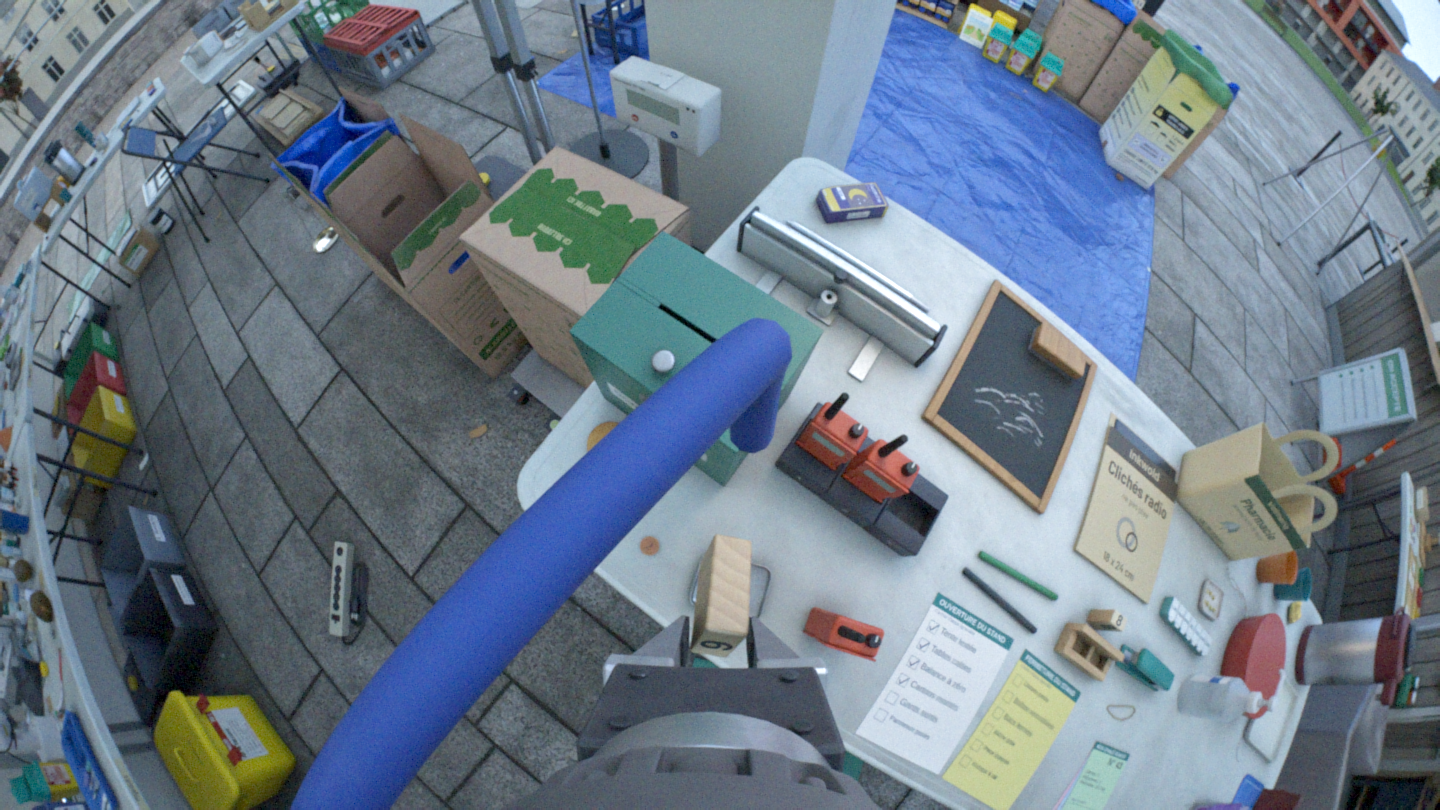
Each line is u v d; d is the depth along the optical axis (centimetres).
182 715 77.7
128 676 95.8
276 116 200.9
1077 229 162.9
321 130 105.5
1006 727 47.9
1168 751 41.4
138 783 70.4
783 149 97.4
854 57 83.4
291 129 192.9
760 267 71.1
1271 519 38.6
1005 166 174.0
